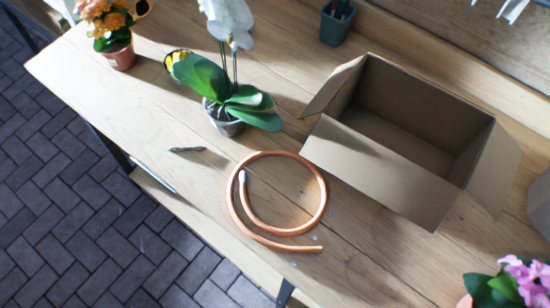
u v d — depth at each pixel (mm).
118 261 1671
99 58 1055
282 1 1168
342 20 1020
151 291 1611
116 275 1642
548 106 870
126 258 1677
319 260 789
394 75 823
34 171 1882
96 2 862
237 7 471
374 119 954
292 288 1056
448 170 886
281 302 1422
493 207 687
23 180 1857
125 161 1598
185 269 1660
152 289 1615
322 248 801
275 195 858
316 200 853
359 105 968
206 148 914
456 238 812
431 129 879
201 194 859
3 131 1996
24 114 2048
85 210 1784
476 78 953
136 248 1700
